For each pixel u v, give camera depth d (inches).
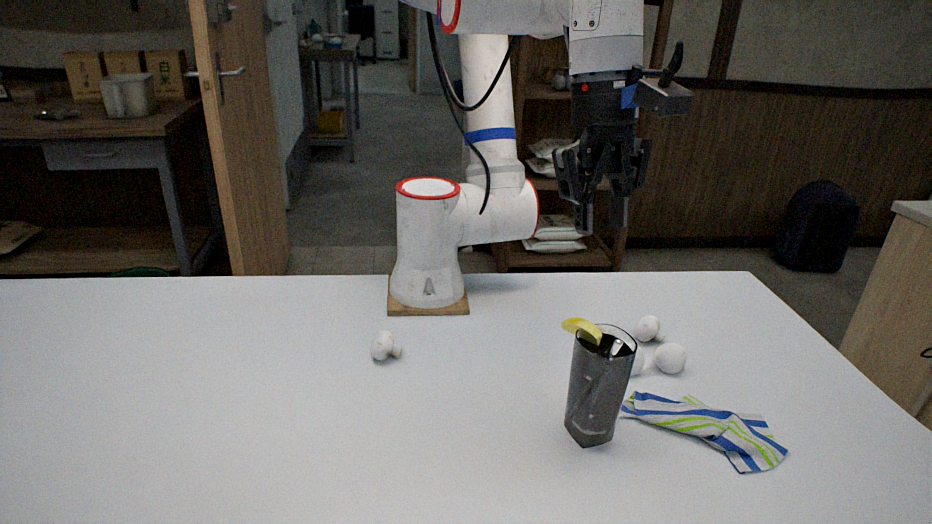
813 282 110.67
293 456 27.96
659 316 41.21
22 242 92.67
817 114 110.81
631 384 34.03
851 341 67.53
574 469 27.91
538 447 29.10
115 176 101.84
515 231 39.91
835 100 109.70
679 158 112.45
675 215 118.72
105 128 75.48
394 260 112.09
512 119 39.59
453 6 24.27
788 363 36.56
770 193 118.63
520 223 39.56
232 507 25.14
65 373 32.75
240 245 71.61
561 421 30.89
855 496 26.73
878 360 63.40
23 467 26.37
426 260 38.62
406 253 38.93
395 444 28.89
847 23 102.37
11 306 38.96
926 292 57.35
